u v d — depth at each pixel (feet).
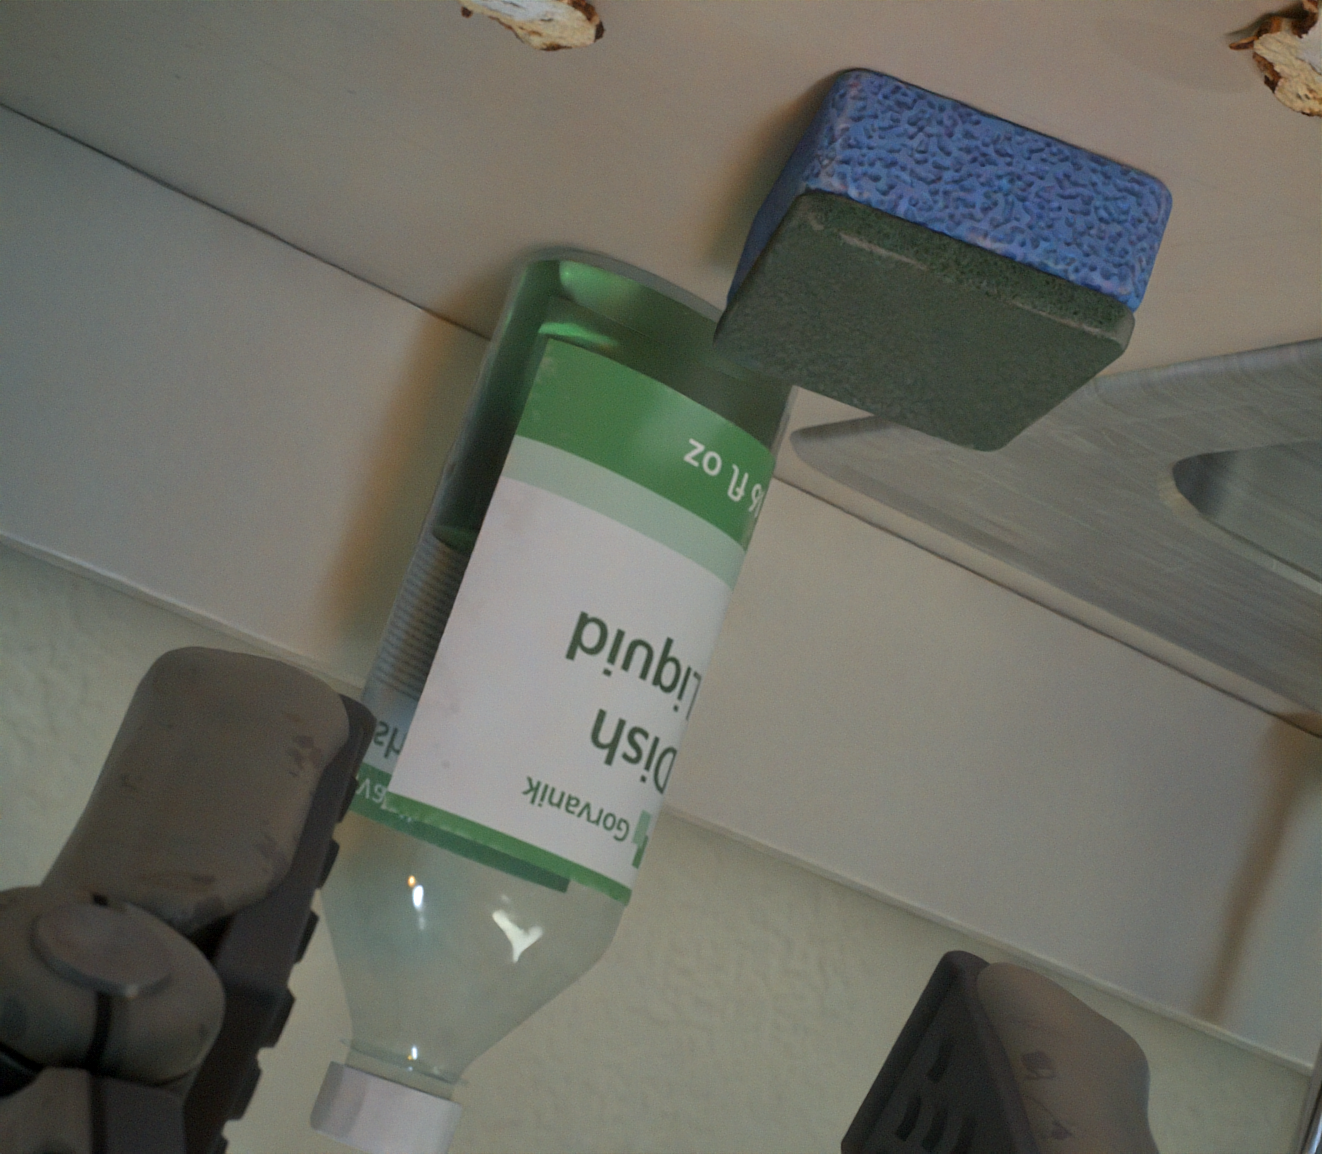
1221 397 1.796
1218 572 2.235
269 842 0.423
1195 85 1.387
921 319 1.559
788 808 2.441
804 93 1.565
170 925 0.391
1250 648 2.446
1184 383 1.799
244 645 2.277
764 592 2.437
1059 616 2.586
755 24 1.495
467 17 1.597
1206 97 1.396
